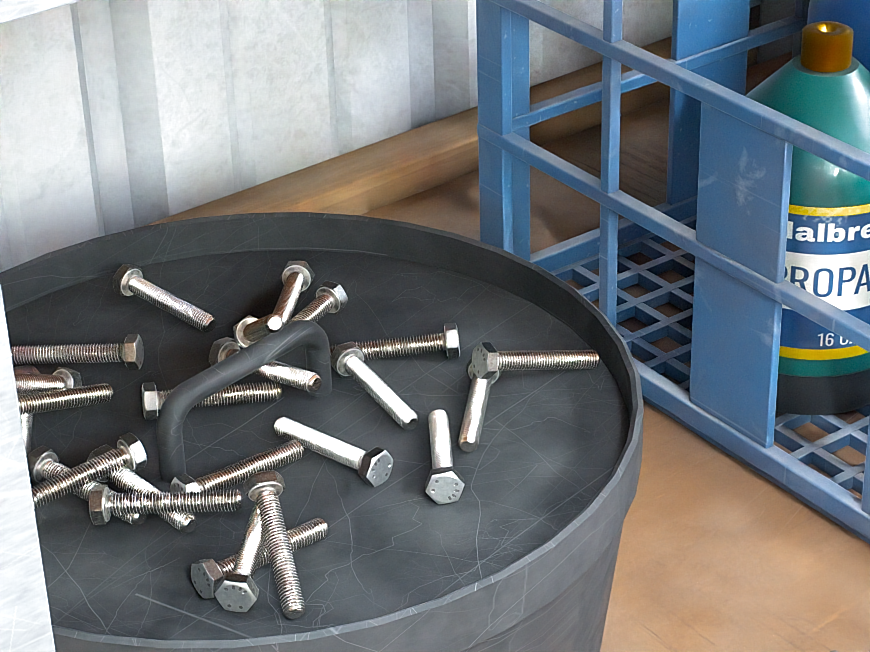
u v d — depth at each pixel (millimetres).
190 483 790
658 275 1223
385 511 794
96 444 838
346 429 842
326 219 962
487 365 845
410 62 1358
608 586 825
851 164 915
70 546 780
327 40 1285
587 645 817
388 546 775
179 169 1252
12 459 430
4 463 429
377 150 1329
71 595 755
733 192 988
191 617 742
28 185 1190
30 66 1161
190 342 903
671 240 1036
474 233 1273
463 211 1298
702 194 1008
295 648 704
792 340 1057
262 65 1260
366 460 802
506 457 822
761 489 1038
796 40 1264
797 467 1018
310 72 1285
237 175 1284
